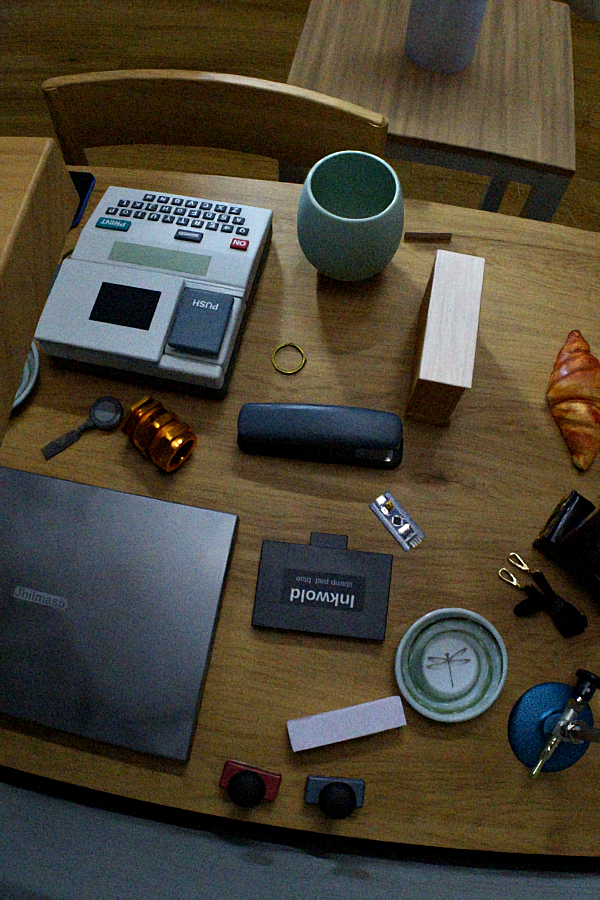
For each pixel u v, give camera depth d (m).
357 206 0.690
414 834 0.545
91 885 0.379
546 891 0.491
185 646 0.576
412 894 0.464
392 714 0.554
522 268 0.707
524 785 0.555
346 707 0.578
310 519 0.630
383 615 0.586
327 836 0.626
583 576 0.587
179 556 0.599
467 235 0.720
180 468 0.646
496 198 1.296
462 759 0.564
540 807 0.549
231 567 0.618
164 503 0.613
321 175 0.634
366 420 0.595
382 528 0.627
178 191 0.741
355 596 0.591
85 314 0.618
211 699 0.583
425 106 0.806
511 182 1.629
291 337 0.684
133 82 0.721
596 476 0.639
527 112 0.805
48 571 0.595
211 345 0.604
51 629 0.580
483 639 0.583
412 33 0.795
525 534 0.623
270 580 0.597
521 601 0.600
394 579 0.613
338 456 0.639
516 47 0.844
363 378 0.671
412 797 0.555
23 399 0.645
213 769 0.565
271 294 0.699
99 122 0.775
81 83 0.719
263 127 0.758
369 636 0.581
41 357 0.682
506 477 0.640
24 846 0.422
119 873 0.413
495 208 1.325
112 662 0.571
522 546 0.620
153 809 0.619
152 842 0.505
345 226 0.588
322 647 0.596
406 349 0.679
